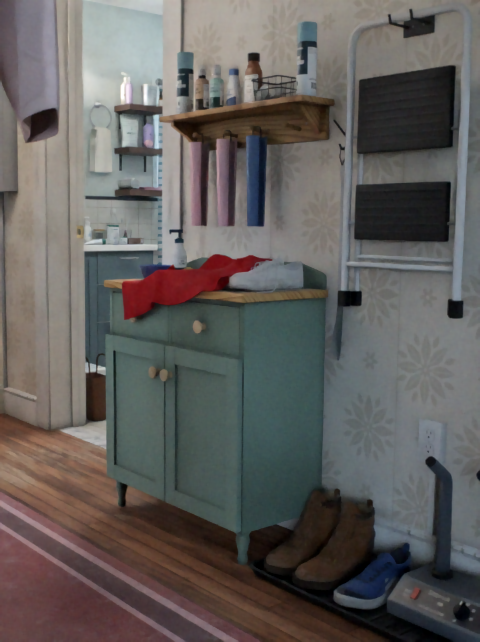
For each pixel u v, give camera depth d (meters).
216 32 2.833
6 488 3.074
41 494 3.012
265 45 2.654
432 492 2.253
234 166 2.738
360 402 2.447
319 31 2.472
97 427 4.023
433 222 2.125
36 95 0.749
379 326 2.373
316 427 2.526
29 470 3.305
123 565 2.375
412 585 2.062
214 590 2.232
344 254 2.362
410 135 2.165
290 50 2.570
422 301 2.252
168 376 2.525
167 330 2.582
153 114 5.760
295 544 2.349
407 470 2.329
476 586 2.029
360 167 2.335
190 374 2.487
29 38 0.750
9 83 0.844
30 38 0.749
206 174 2.852
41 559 2.409
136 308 2.656
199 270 2.630
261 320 2.342
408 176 2.260
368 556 2.338
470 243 2.125
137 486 2.737
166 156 3.077
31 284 4.002
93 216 5.613
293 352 2.434
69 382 3.987
